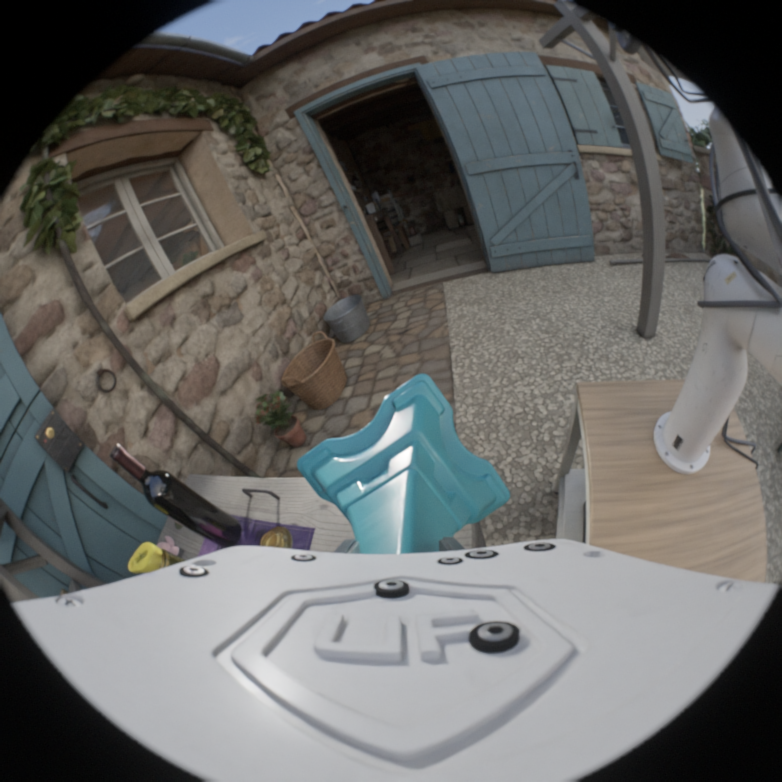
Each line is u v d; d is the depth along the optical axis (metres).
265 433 1.392
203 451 0.987
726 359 0.124
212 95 0.724
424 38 0.648
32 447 0.222
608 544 0.232
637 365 0.898
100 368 0.552
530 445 0.894
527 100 0.918
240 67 0.640
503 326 1.493
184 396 0.958
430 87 1.032
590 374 0.994
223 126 0.972
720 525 0.128
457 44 0.658
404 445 0.211
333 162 1.711
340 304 2.230
